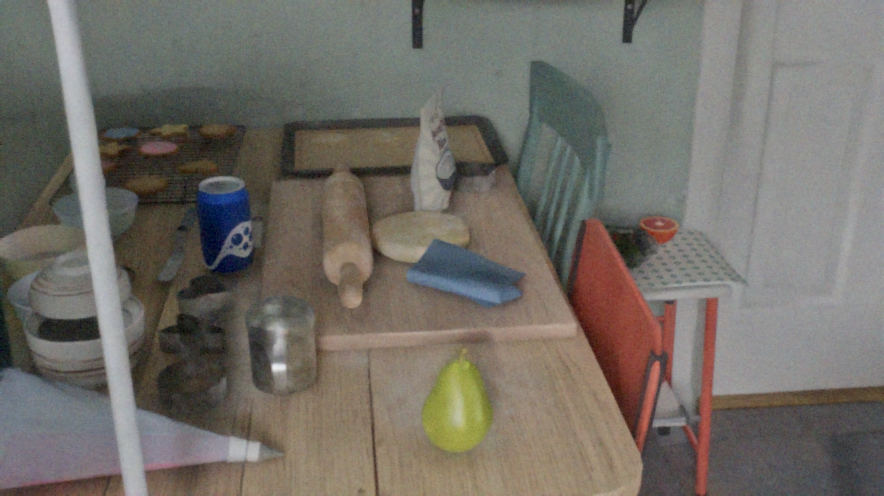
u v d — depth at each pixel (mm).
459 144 1798
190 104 1966
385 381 1102
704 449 2032
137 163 1725
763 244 2303
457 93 2006
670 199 2140
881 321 2406
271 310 1062
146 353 1157
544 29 1971
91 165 666
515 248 1368
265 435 1012
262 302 1080
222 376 1086
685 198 2140
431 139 1411
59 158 1985
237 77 1954
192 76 1945
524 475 953
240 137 1848
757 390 2452
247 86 1962
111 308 707
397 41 1954
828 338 2411
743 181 2227
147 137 1854
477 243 1383
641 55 2010
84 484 943
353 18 1929
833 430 2329
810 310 2375
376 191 1556
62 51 635
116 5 1880
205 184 1319
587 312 1345
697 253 2008
